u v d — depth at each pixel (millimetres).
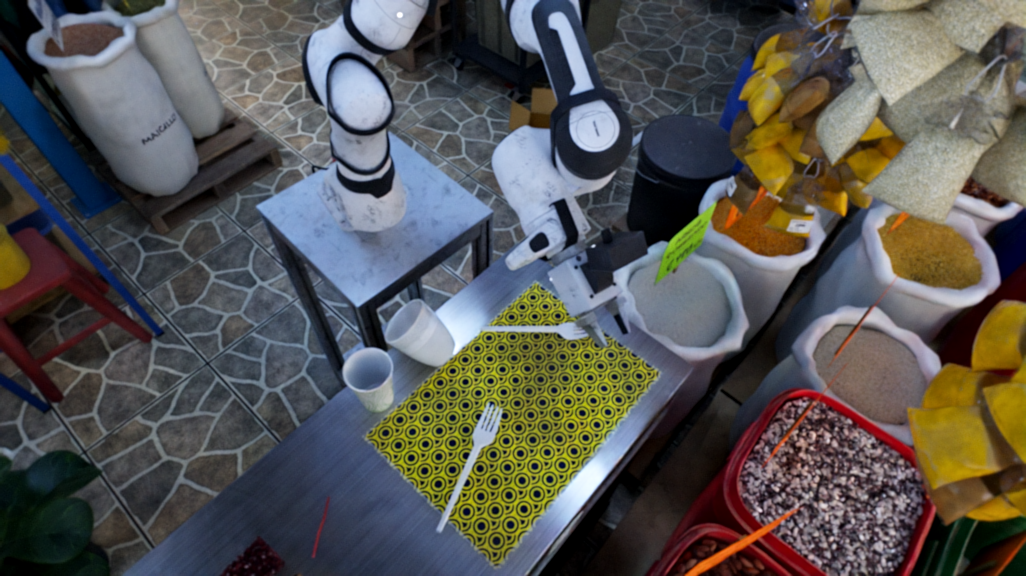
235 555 868
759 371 2012
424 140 2831
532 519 906
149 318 2077
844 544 1056
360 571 860
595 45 3242
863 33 506
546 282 1176
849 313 1436
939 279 1491
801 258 1548
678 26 3486
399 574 860
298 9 3467
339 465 950
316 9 3473
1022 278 1731
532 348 1082
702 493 1555
